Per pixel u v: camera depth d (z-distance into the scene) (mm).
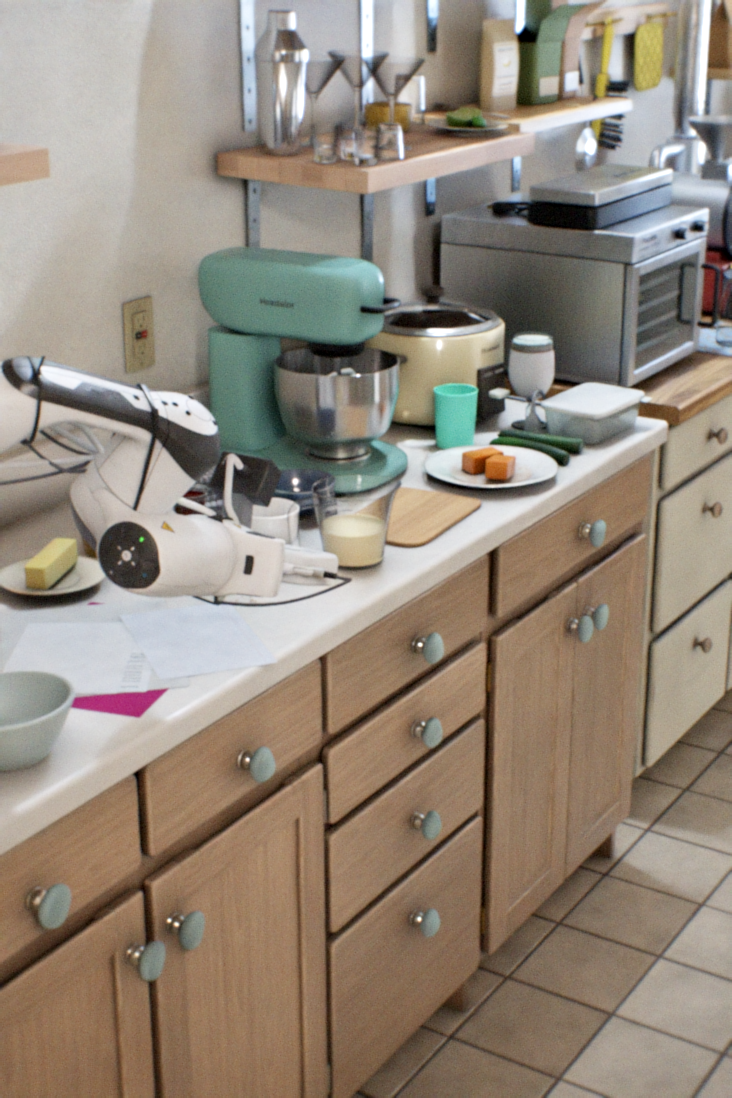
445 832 2632
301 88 2768
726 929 3151
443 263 3392
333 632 2194
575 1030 2869
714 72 4266
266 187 2964
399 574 2347
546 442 2871
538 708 2864
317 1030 2401
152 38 2639
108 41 2556
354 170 2680
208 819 2068
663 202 3433
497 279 3336
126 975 1981
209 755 2040
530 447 2823
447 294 3408
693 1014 2909
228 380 2748
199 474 1764
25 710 1890
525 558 2689
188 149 2764
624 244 3168
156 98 2673
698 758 3787
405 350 2932
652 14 4140
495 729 2723
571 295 3259
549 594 2834
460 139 3022
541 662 2838
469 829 2705
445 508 2582
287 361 2754
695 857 3391
